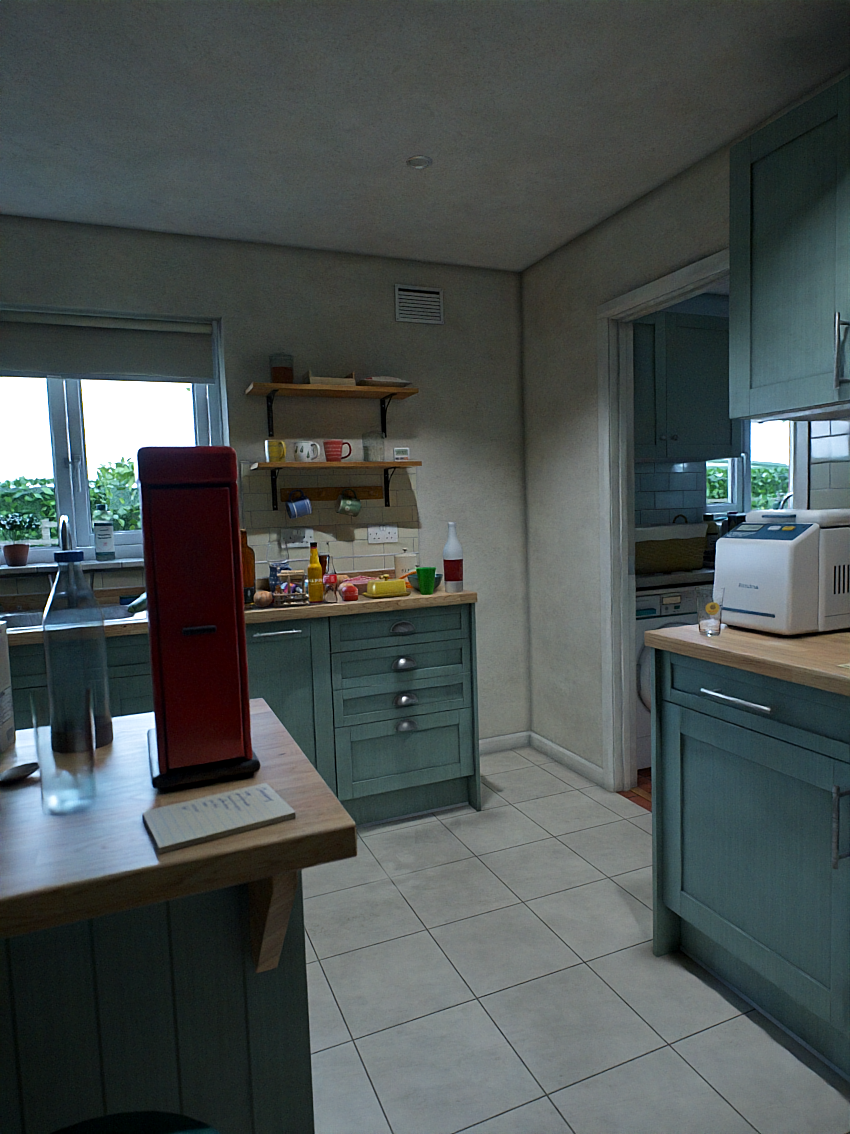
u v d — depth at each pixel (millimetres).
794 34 1766
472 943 2043
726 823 1722
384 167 2384
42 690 2281
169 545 875
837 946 1453
